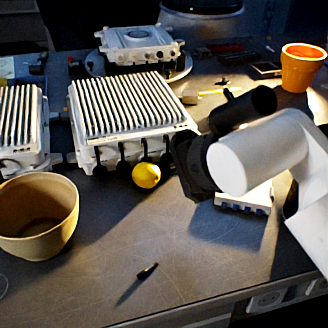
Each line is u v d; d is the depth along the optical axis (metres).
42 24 3.312
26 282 0.571
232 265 0.606
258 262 0.612
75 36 2.051
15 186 0.623
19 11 2.526
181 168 0.536
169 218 0.690
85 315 0.529
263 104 0.349
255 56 1.336
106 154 0.761
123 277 0.582
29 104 0.860
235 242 0.646
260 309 0.705
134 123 0.808
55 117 0.946
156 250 0.628
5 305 0.538
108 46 1.150
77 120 0.817
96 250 0.625
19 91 0.912
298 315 1.407
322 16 4.929
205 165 0.429
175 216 0.695
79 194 0.738
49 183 0.644
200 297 0.557
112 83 0.955
